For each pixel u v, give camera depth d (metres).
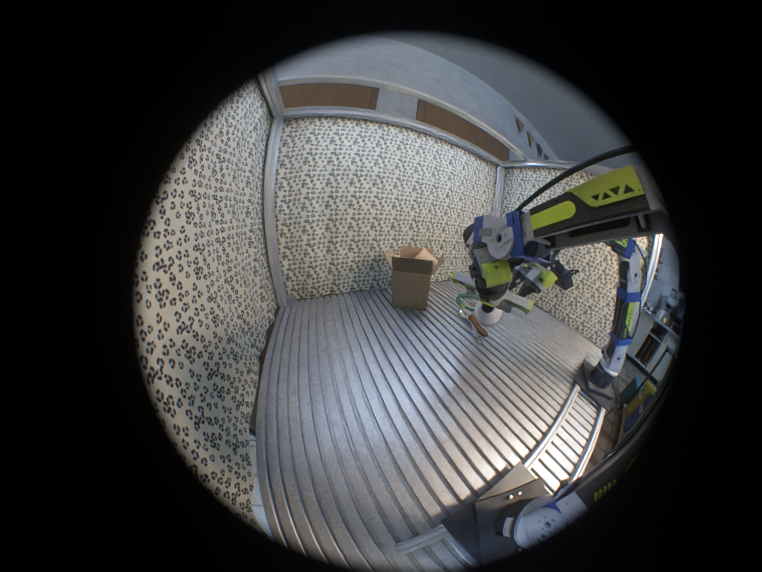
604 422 0.558
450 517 0.109
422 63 0.323
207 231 0.157
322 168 0.508
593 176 0.342
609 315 0.456
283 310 0.626
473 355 0.500
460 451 0.250
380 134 0.512
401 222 0.795
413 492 0.168
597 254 0.475
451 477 0.193
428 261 0.586
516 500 0.106
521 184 0.765
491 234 0.203
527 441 0.235
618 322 0.234
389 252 0.706
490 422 0.298
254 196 0.354
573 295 0.643
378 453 0.235
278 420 0.243
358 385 0.377
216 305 0.200
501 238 0.196
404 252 0.768
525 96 0.465
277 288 0.608
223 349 0.202
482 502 0.120
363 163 0.567
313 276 0.709
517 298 0.296
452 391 0.380
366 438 0.269
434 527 0.105
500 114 0.724
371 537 0.078
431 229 0.890
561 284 0.320
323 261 0.716
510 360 0.480
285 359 0.403
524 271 0.385
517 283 0.404
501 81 0.400
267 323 0.508
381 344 0.521
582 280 0.583
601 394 0.251
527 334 0.615
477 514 0.102
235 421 0.162
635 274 0.160
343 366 0.437
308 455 0.205
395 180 0.668
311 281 0.713
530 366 0.448
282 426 0.234
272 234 0.503
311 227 0.608
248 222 0.345
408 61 0.297
